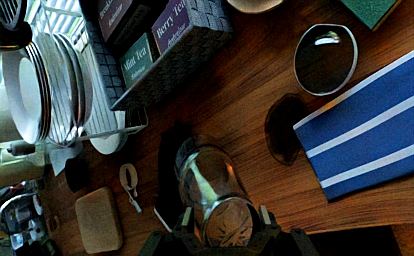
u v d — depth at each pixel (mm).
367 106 381
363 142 390
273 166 489
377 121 376
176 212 672
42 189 1217
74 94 598
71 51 615
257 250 181
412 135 356
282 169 479
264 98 482
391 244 1426
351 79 391
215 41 487
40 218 2244
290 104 452
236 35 501
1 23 408
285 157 472
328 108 414
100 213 914
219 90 544
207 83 562
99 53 607
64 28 798
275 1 405
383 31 361
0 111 708
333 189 424
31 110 630
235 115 527
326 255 1647
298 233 208
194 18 406
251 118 505
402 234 1396
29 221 2244
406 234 1386
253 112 500
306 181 454
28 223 2319
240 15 490
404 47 351
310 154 439
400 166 367
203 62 558
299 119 446
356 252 1536
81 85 611
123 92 627
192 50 476
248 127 512
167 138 659
